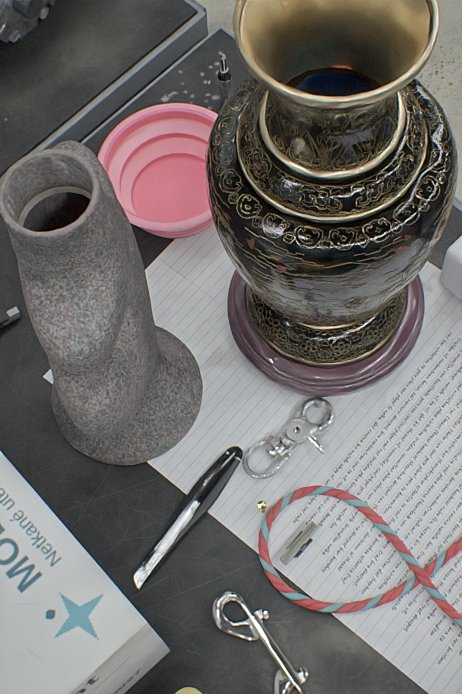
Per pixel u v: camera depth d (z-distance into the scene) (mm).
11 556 713
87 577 704
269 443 860
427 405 873
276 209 662
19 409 895
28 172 640
